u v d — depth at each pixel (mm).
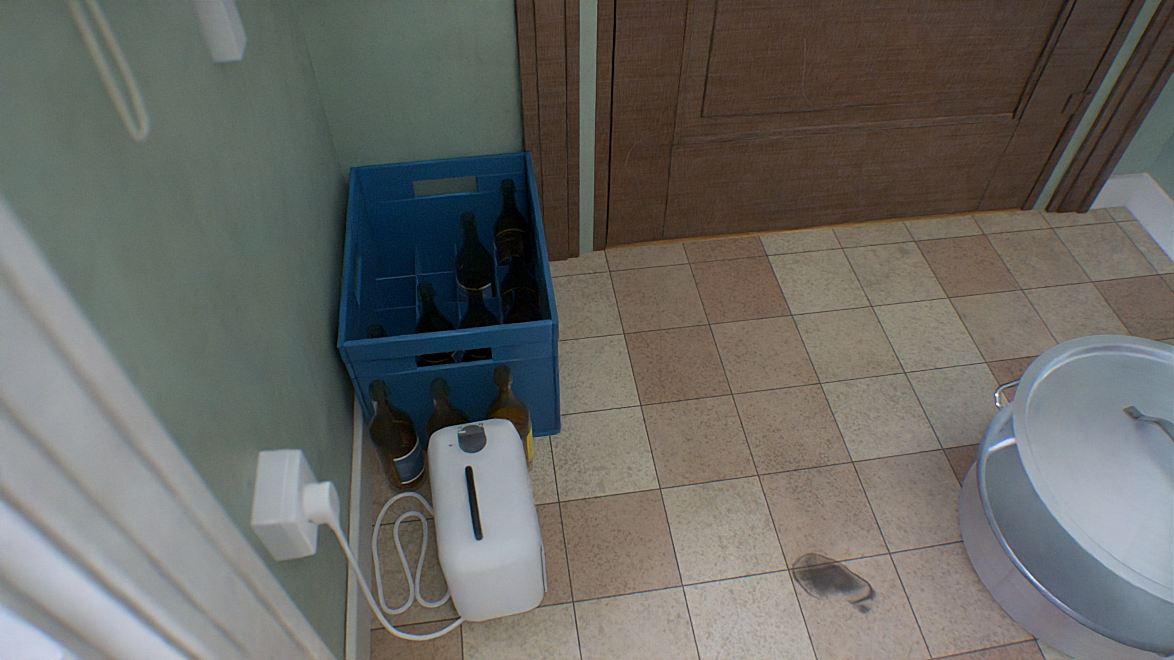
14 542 398
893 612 1144
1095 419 1065
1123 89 1482
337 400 1148
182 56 673
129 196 548
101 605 467
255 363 792
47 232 439
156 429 497
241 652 632
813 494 1269
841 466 1304
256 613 657
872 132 1494
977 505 1165
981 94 1469
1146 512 972
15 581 430
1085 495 993
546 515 1239
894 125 1491
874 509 1253
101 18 492
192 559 544
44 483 388
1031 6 1335
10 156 409
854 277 1587
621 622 1131
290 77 1062
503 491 1017
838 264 1611
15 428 369
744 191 1561
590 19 1229
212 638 572
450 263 1531
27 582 433
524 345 1144
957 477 1292
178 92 657
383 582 1164
